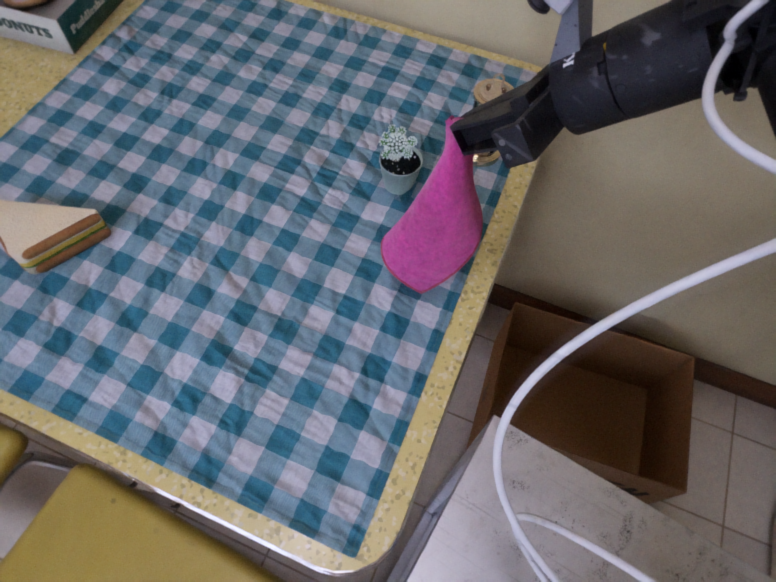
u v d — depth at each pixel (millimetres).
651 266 1120
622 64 313
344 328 606
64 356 583
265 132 748
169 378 574
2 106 764
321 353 591
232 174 710
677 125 841
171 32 847
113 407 557
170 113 762
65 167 711
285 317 611
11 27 810
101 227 642
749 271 1025
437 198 475
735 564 534
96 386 568
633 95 318
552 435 1296
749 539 1197
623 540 542
